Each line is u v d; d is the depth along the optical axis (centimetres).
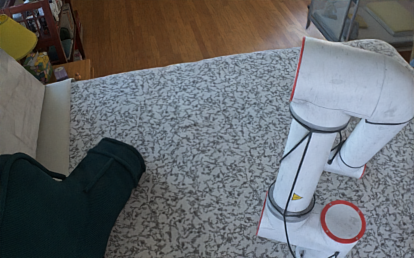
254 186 112.3
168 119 131.0
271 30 310.2
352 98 53.7
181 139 123.8
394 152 120.2
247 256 97.0
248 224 103.6
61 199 84.7
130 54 287.5
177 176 114.8
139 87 141.4
